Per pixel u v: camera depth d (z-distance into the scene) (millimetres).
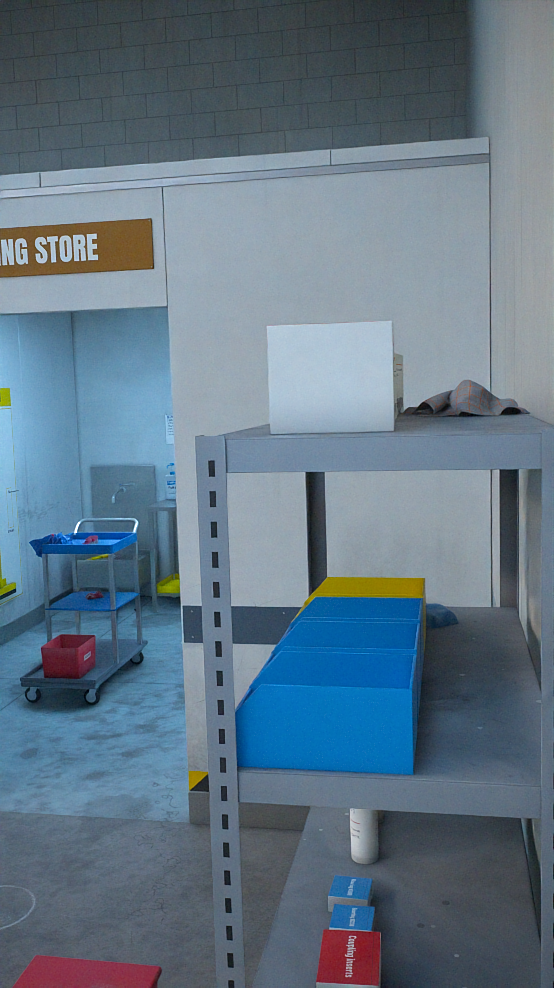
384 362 1151
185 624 3834
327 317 3586
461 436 1065
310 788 1148
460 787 1112
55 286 3776
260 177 3568
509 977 1396
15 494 7058
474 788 1109
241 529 3747
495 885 1652
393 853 1775
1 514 6834
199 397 3717
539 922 1756
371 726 1137
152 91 7809
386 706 1130
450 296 3491
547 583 1063
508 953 1455
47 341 7681
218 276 3646
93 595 6015
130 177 3666
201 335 3686
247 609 3777
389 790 1129
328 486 3661
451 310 3496
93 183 3702
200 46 7692
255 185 3579
